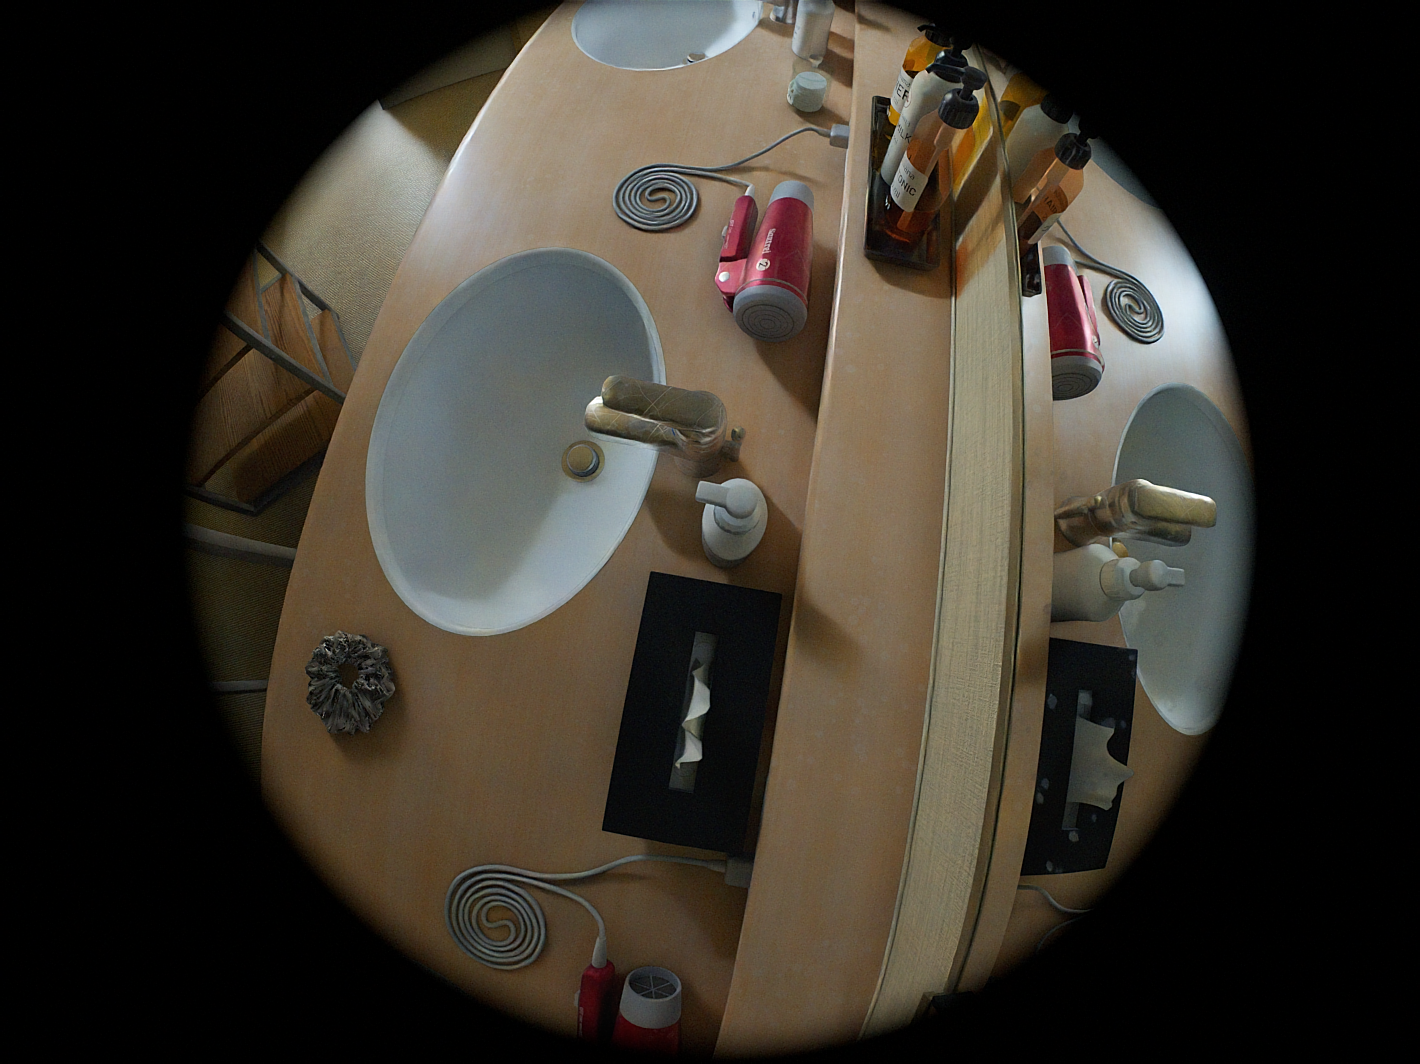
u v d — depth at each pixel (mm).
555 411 680
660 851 456
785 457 544
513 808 459
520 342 686
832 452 436
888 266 481
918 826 365
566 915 438
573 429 676
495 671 486
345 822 445
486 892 434
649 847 456
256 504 1190
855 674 397
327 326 1266
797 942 350
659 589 436
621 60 840
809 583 411
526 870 444
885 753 384
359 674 456
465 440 660
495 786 462
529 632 496
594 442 672
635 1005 365
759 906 356
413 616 494
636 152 632
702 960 433
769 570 517
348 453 529
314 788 450
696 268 592
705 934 439
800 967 346
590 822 459
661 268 590
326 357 1246
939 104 385
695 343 570
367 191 1452
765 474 539
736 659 426
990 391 381
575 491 657
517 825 455
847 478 432
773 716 487
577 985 421
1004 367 363
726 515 389
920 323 468
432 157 1486
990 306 397
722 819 397
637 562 514
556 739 475
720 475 537
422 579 557
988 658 324
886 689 395
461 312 607
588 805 463
